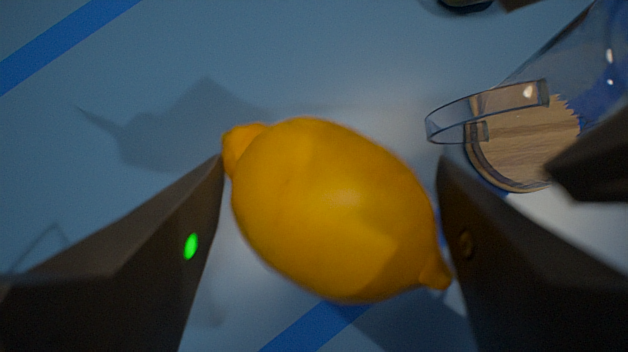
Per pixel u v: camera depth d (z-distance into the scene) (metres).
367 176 0.107
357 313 0.373
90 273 0.075
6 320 0.052
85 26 0.408
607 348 0.060
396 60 0.408
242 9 0.413
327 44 0.409
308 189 0.104
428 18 0.415
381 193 0.106
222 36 0.409
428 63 0.408
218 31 0.409
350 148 0.111
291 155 0.109
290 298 0.374
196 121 0.396
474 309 0.103
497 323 0.092
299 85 0.403
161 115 0.397
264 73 0.404
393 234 0.105
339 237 0.103
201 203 0.109
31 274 0.070
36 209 0.382
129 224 0.089
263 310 0.373
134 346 0.084
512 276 0.084
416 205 0.110
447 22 0.414
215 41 0.408
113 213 0.383
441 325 0.373
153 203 0.098
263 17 0.412
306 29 0.411
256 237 0.111
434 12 0.416
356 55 0.408
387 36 0.411
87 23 0.409
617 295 0.057
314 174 0.106
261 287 0.375
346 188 0.105
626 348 0.056
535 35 0.414
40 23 0.408
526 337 0.081
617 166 0.059
